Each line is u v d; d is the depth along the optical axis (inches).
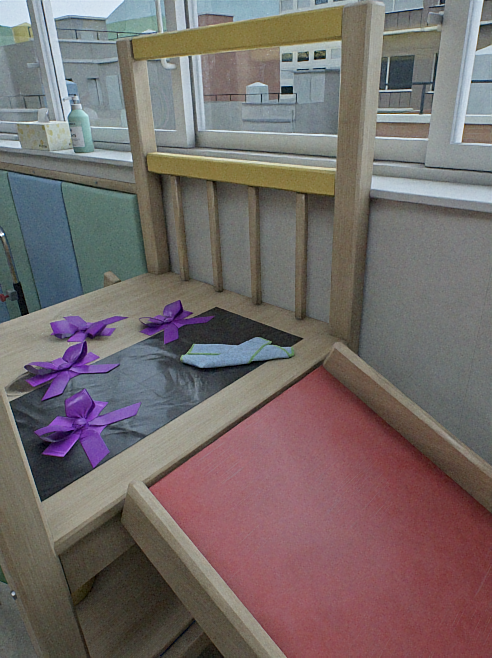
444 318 36.93
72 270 73.93
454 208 33.47
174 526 23.13
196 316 46.23
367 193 36.29
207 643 39.87
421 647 24.81
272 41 35.96
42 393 35.29
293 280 46.02
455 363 37.66
